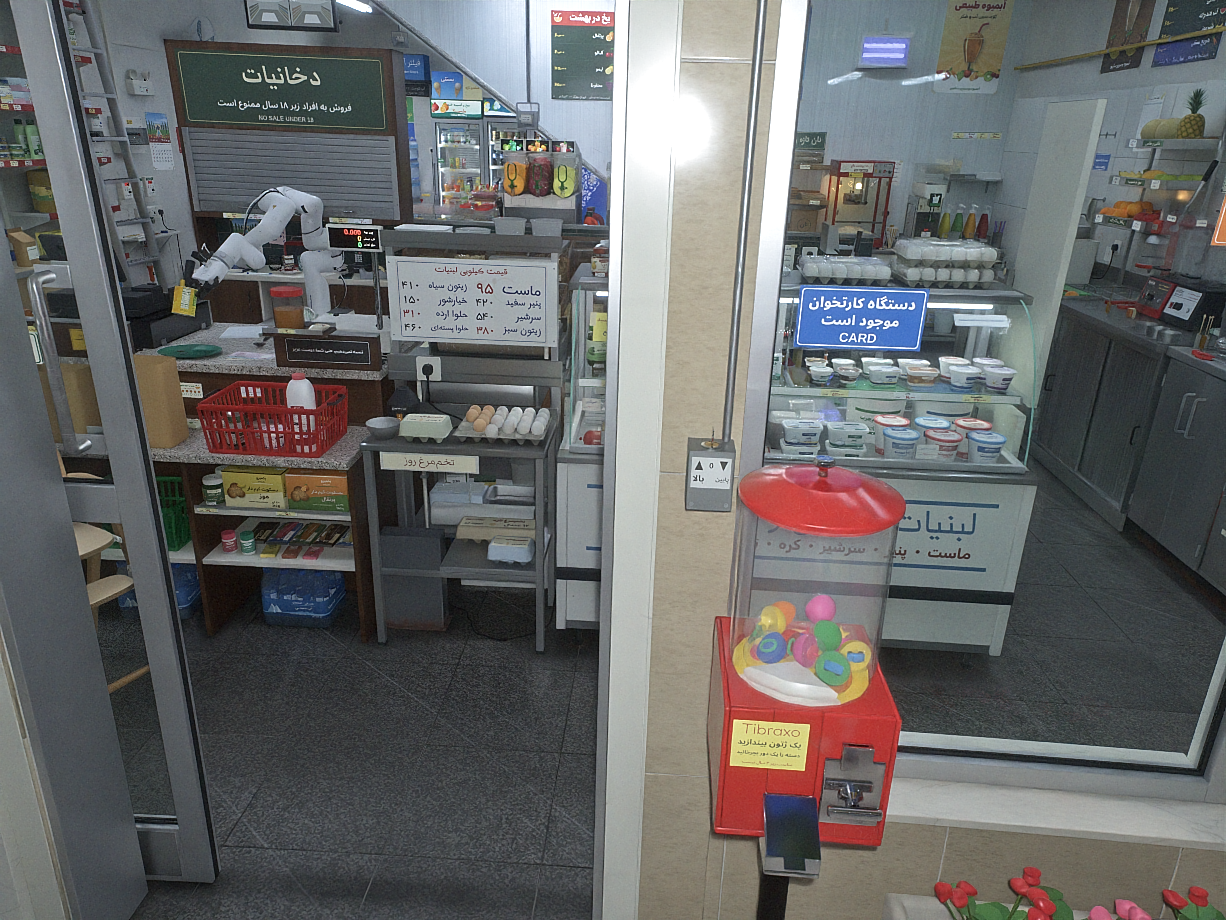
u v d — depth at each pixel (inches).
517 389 123.17
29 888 69.75
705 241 48.67
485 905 79.56
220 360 121.35
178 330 132.06
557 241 111.68
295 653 115.91
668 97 42.92
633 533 51.67
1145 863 62.23
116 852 75.24
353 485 110.16
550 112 286.05
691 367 51.33
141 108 261.69
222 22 306.13
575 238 194.05
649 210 44.90
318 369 118.79
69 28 215.51
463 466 107.40
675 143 43.66
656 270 45.98
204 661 113.88
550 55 279.98
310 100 180.12
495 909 79.19
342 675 111.54
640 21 41.81
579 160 278.29
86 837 71.12
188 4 284.98
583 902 80.08
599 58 279.18
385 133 181.46
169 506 128.43
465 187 412.83
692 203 47.98
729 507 51.86
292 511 112.29
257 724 102.31
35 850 68.29
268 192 135.10
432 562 118.51
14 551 61.36
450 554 116.98
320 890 80.78
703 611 57.28
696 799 62.93
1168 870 62.30
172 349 125.19
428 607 121.14
